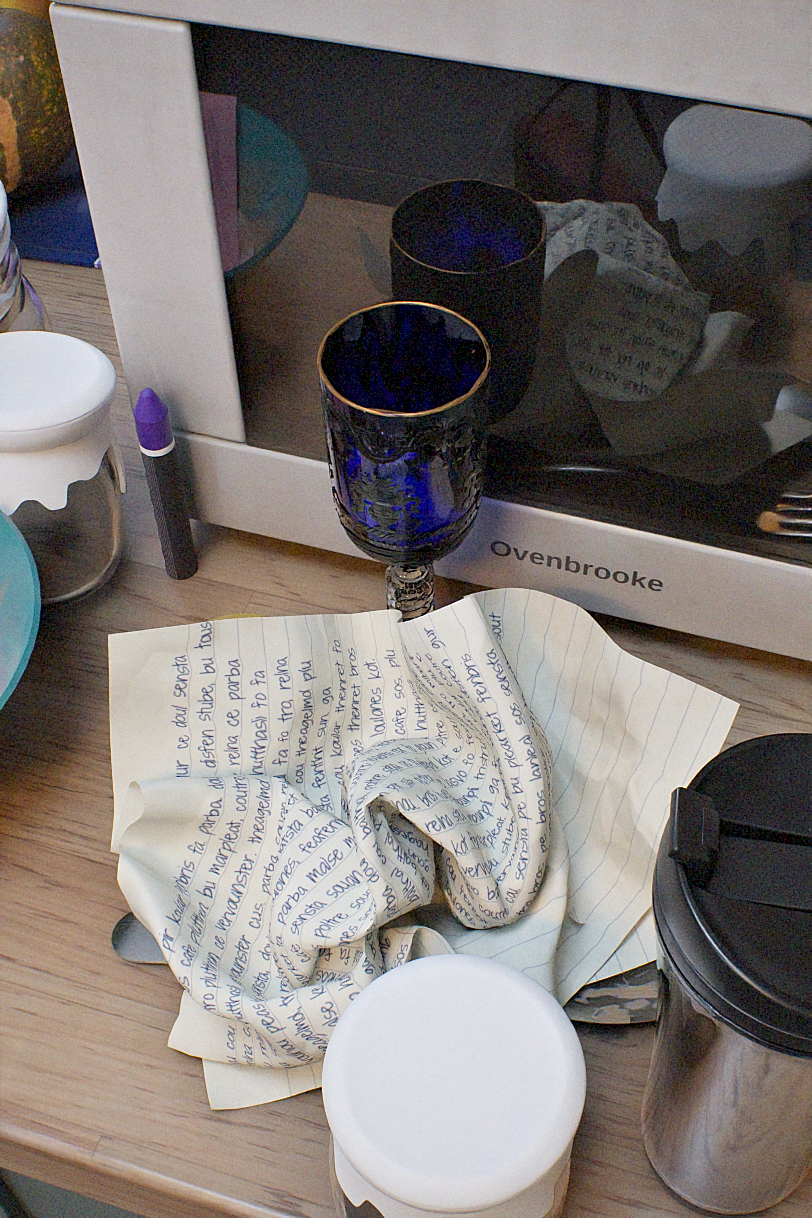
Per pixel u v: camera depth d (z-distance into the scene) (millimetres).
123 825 465
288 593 577
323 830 445
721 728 446
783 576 505
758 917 313
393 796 418
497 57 393
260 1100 449
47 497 526
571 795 490
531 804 434
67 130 706
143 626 568
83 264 707
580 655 477
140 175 460
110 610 573
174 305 498
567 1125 359
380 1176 353
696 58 376
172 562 574
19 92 679
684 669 551
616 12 374
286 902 430
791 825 328
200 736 477
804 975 303
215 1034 450
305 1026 414
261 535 596
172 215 469
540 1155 354
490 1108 361
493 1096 363
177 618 570
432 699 477
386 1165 353
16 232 721
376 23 397
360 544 476
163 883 442
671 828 312
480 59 395
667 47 376
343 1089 364
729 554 506
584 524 516
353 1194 380
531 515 521
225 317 496
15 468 518
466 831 429
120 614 572
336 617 503
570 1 375
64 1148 441
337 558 588
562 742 493
